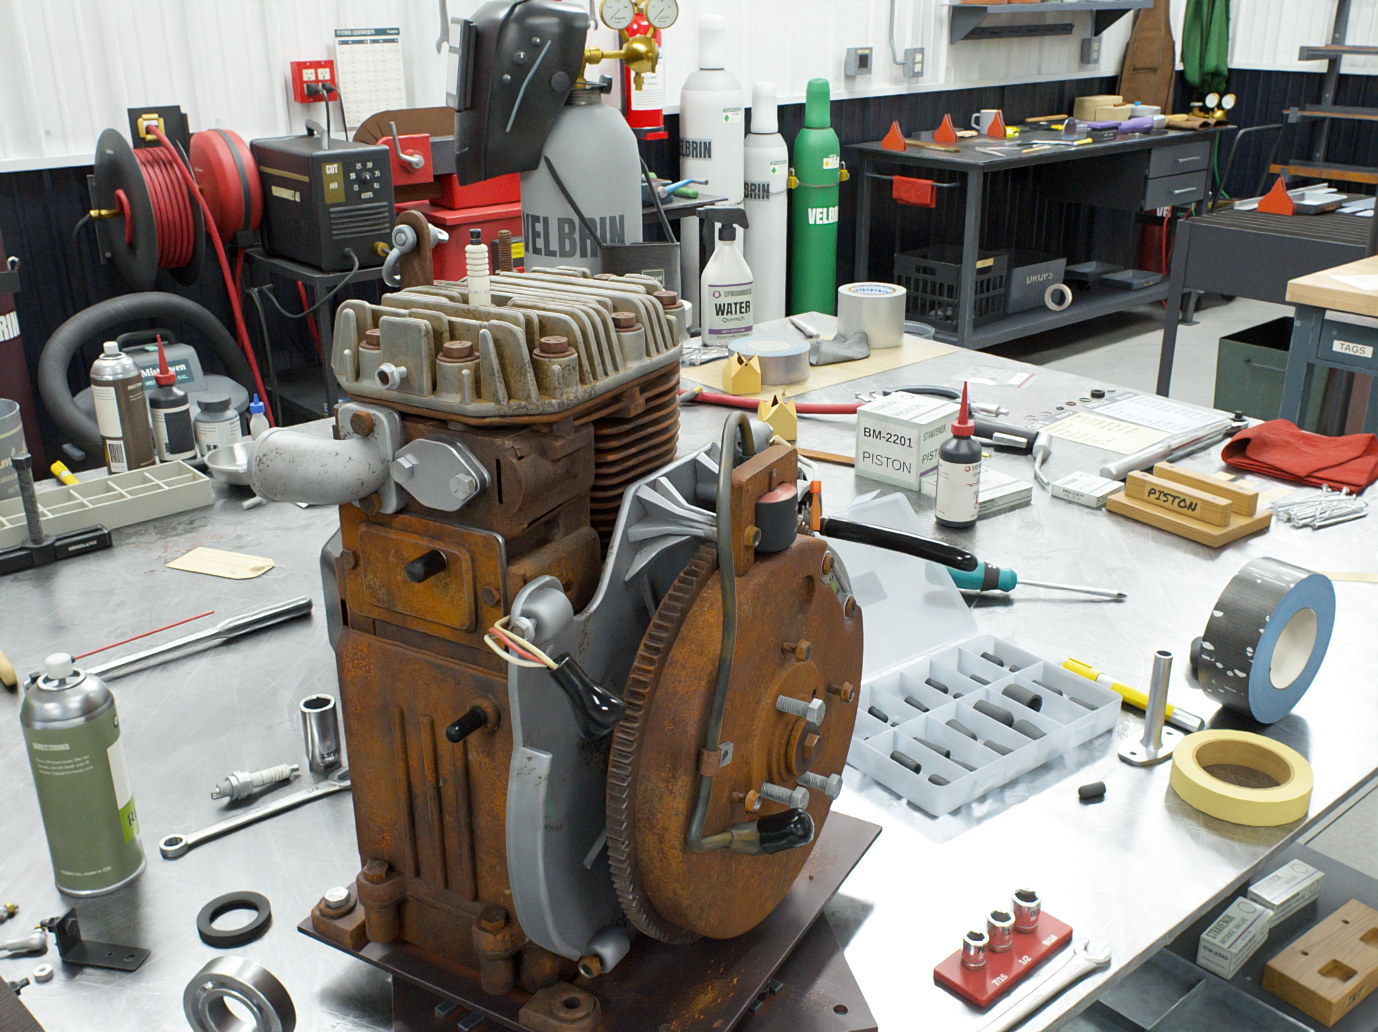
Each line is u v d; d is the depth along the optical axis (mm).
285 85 3910
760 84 4917
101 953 952
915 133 5593
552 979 846
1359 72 6502
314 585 1531
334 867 1046
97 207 3655
